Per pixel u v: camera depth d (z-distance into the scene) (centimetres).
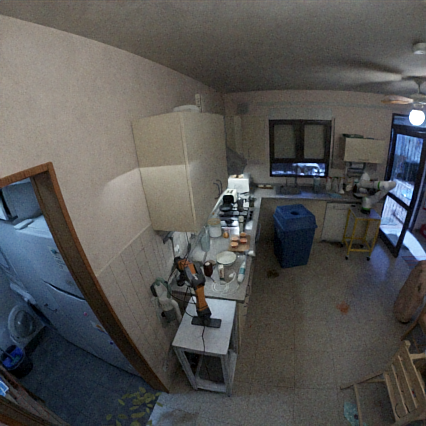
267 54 123.9
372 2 45.6
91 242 84.7
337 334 180.7
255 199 314.9
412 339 146.6
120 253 104.0
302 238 269.0
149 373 127.0
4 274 164.3
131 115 106.8
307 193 320.9
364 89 231.6
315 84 234.3
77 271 84.1
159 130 104.4
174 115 98.8
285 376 152.2
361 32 71.7
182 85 168.1
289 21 72.3
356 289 231.1
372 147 264.0
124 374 162.1
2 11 30.9
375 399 110.8
